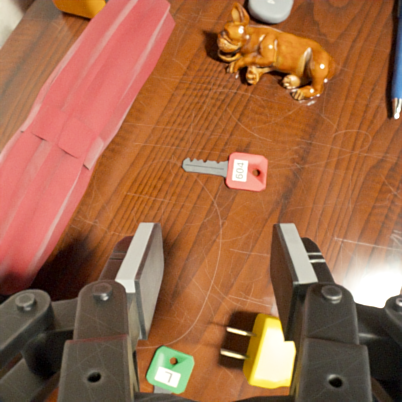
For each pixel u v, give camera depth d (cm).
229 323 19.6
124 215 21.3
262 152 21.6
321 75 20.5
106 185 21.8
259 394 18.5
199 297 20.0
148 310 10.1
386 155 21.1
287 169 21.3
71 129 18.0
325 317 7.2
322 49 20.6
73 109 17.8
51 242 19.3
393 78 21.7
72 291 20.5
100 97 19.0
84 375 5.4
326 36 23.3
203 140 22.1
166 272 20.4
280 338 16.4
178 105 22.7
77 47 18.8
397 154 21.1
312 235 20.3
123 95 20.3
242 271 20.2
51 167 17.5
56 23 25.1
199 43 23.7
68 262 20.9
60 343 7.8
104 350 6.0
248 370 17.0
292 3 23.3
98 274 20.6
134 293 9.1
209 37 23.8
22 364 8.4
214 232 20.8
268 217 20.7
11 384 7.7
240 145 21.8
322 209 20.6
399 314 7.1
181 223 21.0
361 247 20.0
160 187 21.6
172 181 21.6
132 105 22.9
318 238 20.3
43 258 19.2
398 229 20.0
